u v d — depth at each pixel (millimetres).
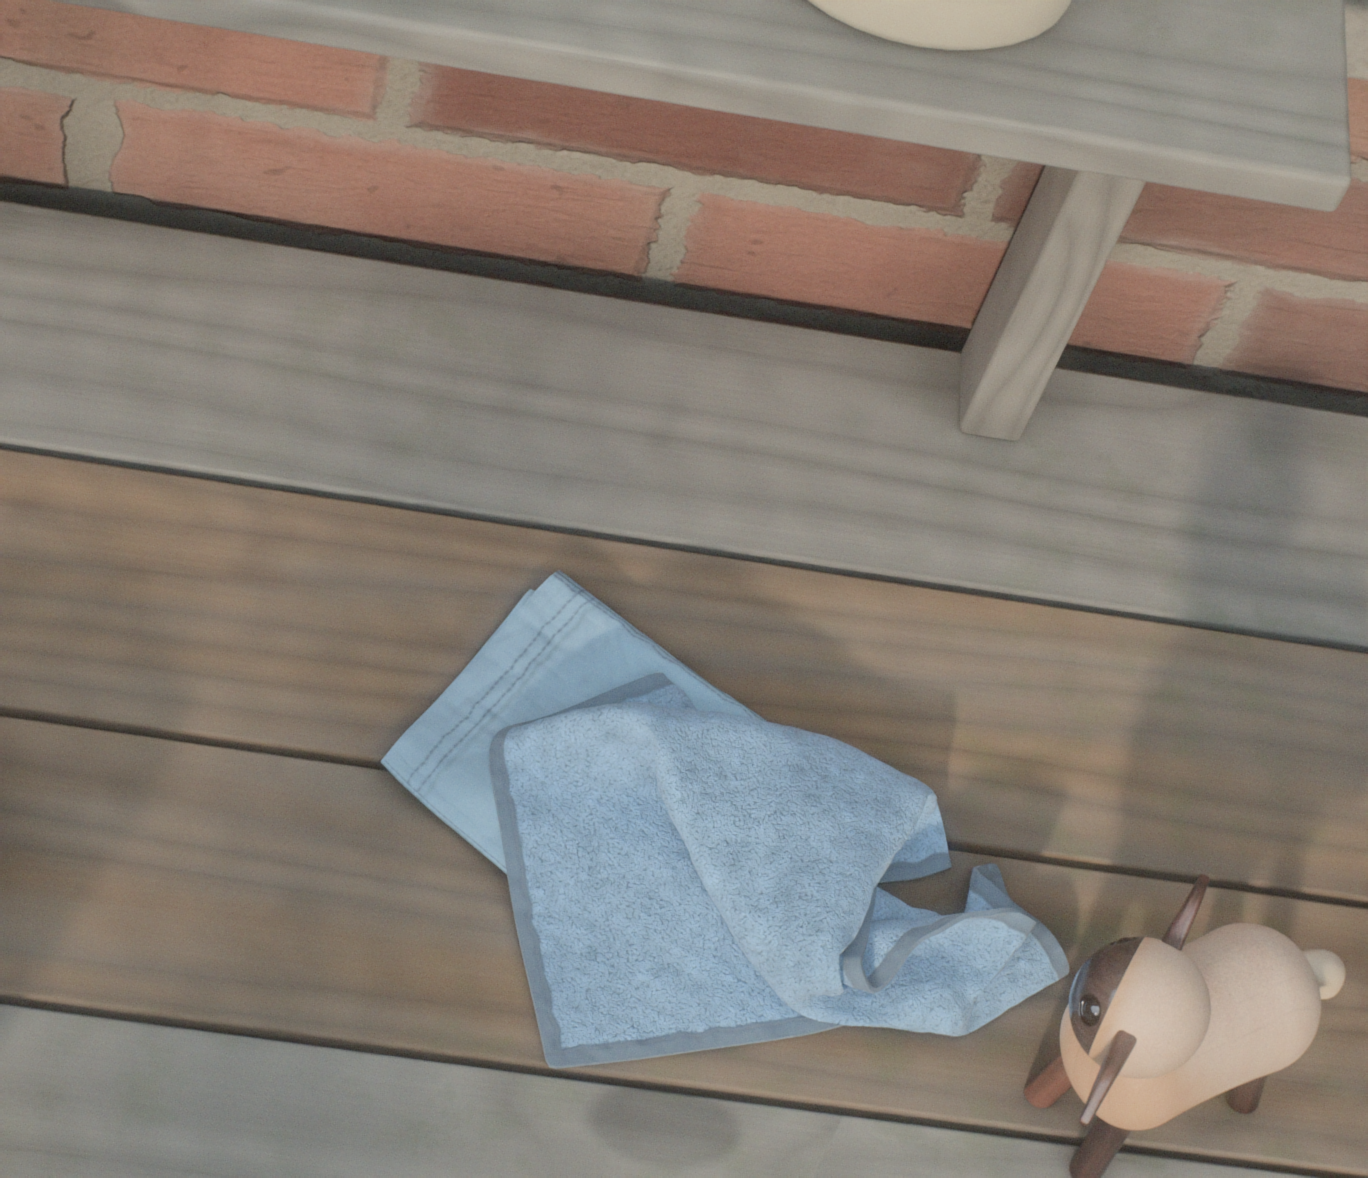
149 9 1217
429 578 1506
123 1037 1391
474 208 1571
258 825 1441
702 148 1531
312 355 1545
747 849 1444
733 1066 1430
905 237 1572
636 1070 1422
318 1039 1407
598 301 1584
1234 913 1501
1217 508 1591
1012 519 1570
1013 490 1577
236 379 1533
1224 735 1539
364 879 1439
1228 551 1582
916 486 1569
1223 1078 1382
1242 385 1645
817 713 1509
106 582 1479
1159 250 1570
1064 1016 1391
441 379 1551
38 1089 1375
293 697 1470
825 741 1480
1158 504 1587
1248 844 1517
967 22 1238
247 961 1414
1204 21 1280
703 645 1514
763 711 1505
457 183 1558
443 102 1515
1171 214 1550
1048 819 1505
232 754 1453
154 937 1412
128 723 1452
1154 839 1510
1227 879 1508
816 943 1423
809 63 1240
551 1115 1407
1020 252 1518
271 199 1573
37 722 1445
